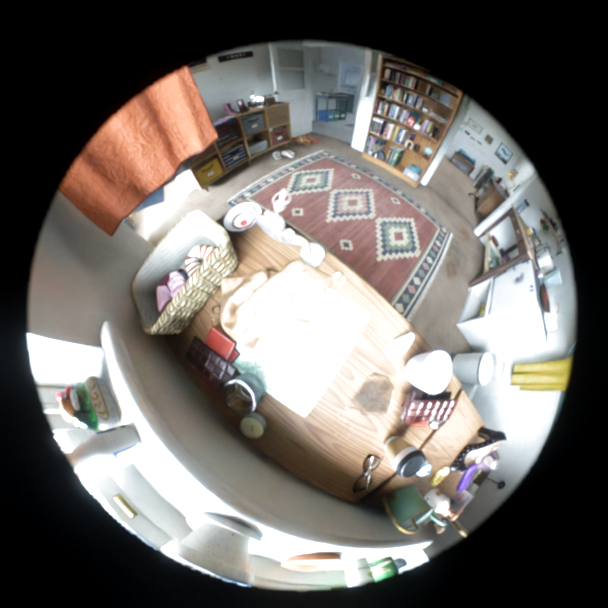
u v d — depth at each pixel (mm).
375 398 301
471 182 1642
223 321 318
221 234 269
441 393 264
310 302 326
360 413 296
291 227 384
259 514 111
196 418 255
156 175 209
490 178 725
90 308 145
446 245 1212
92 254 186
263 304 315
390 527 147
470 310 1023
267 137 1275
